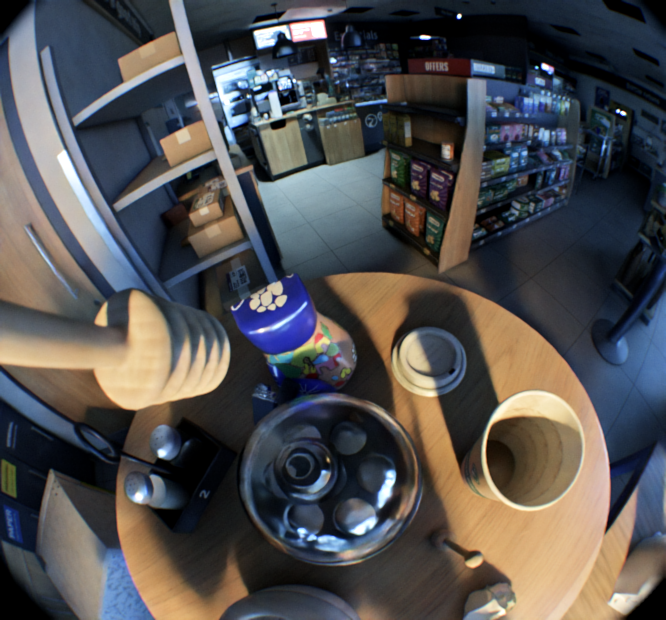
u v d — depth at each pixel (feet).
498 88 4.485
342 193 9.966
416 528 0.597
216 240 2.896
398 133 5.281
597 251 5.748
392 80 4.865
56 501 1.009
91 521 1.059
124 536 0.556
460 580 0.428
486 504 0.592
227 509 0.700
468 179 4.557
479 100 3.401
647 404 2.545
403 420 0.861
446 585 0.428
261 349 0.719
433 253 6.052
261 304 0.709
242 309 0.707
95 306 2.275
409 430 0.832
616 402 2.987
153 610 0.311
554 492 0.348
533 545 0.427
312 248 7.713
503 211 6.929
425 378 0.896
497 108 4.208
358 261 6.976
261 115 10.579
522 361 0.902
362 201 9.249
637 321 3.848
